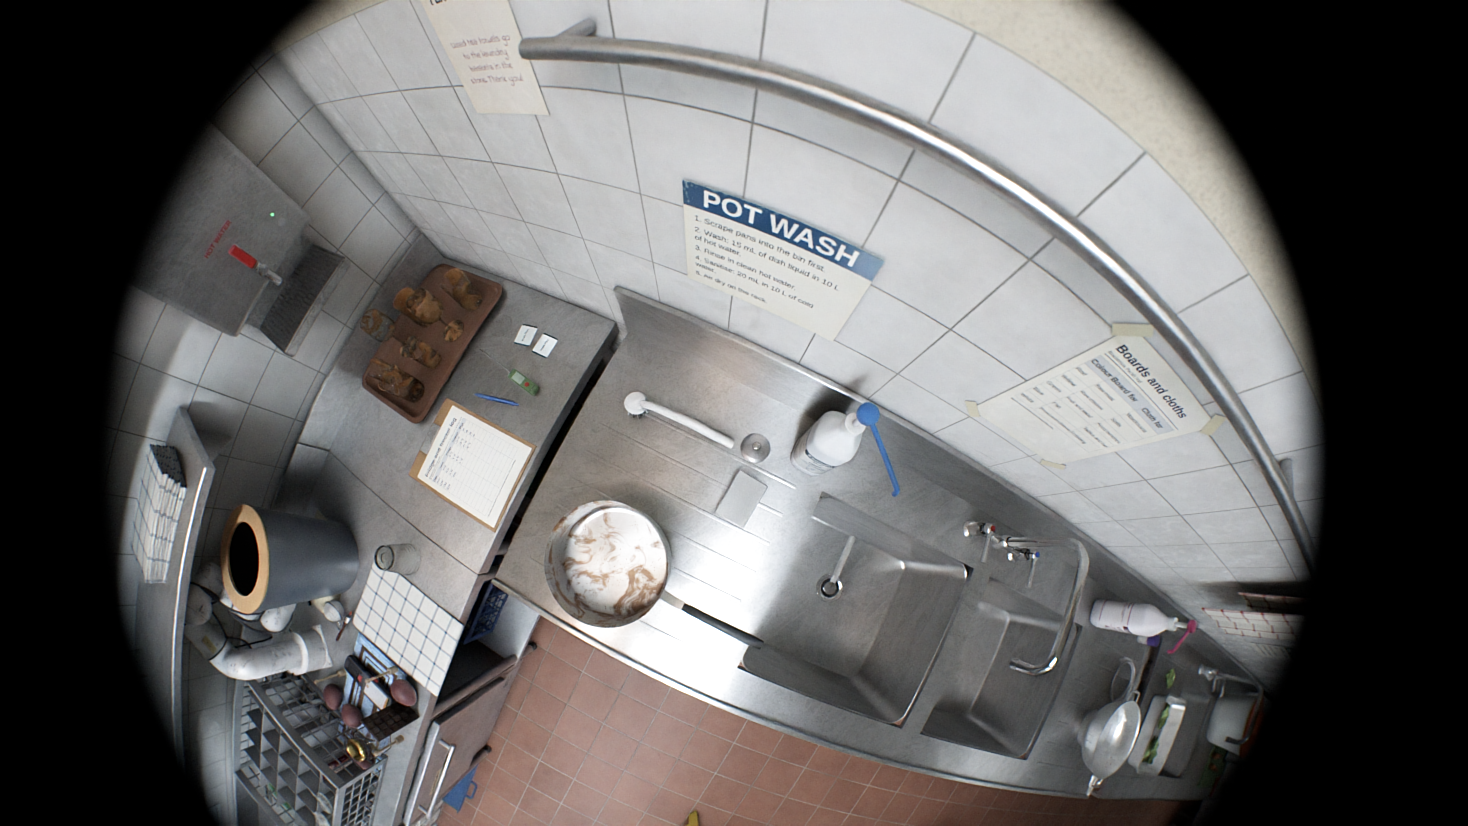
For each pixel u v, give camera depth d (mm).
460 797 1276
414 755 683
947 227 286
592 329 880
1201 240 124
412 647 722
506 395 846
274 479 651
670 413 790
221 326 347
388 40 219
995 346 385
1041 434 468
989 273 303
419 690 706
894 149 242
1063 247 226
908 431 674
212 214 239
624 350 871
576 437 831
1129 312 225
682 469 824
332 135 417
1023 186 165
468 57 255
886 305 433
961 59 144
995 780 685
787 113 254
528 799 1405
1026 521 731
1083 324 275
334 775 485
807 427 847
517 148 408
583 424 837
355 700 680
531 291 900
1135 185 138
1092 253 167
